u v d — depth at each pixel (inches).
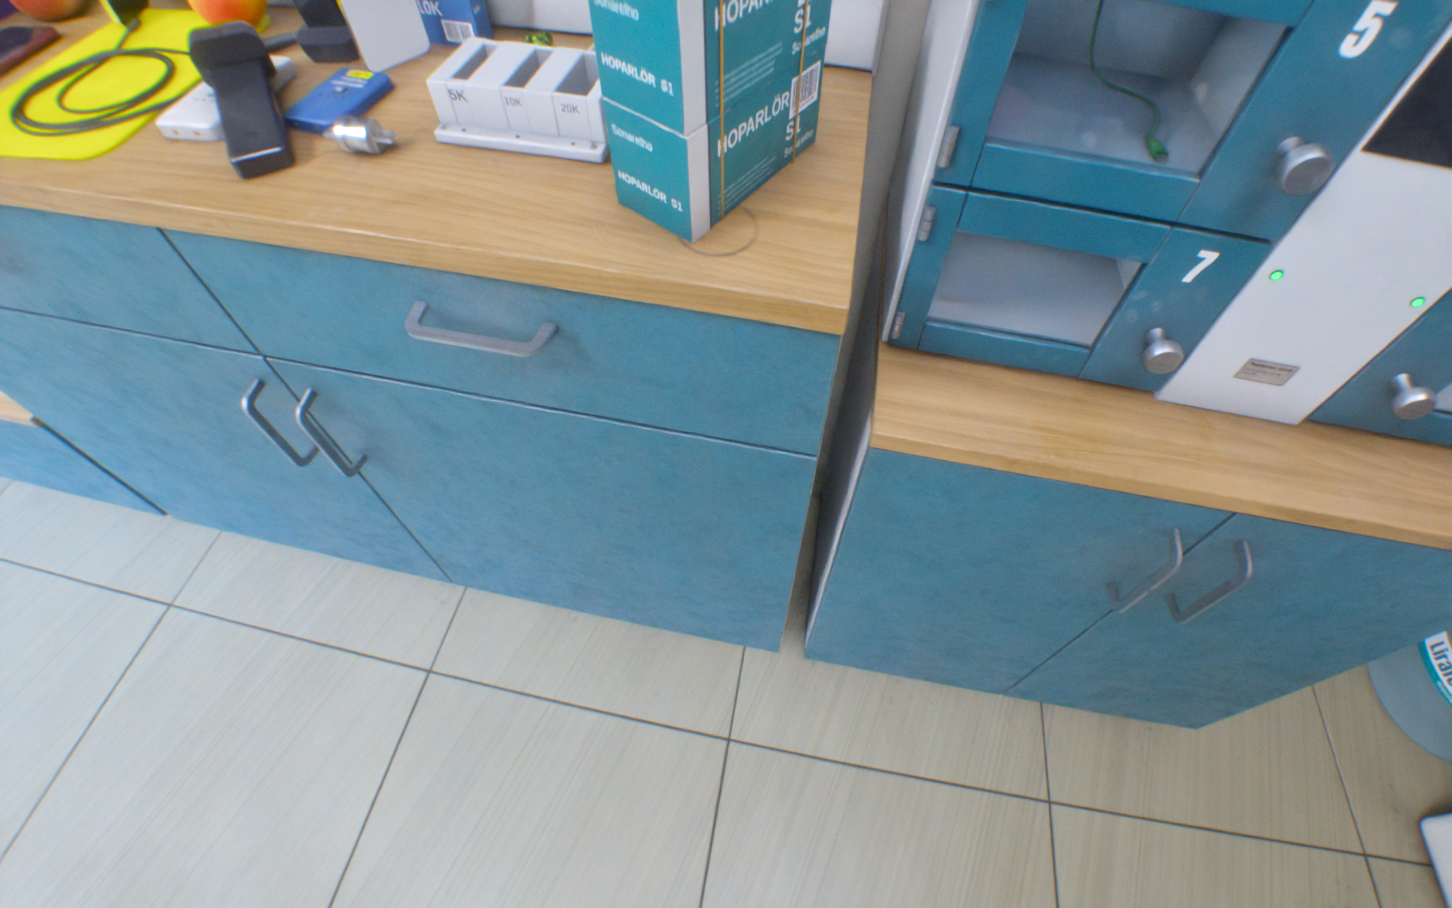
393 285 20.70
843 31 25.10
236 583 46.91
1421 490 21.78
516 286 19.72
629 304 19.46
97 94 22.90
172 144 21.18
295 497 37.48
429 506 34.52
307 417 26.89
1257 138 15.74
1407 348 19.65
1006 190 18.27
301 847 37.37
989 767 42.34
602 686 44.27
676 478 27.16
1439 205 16.02
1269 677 32.59
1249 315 19.92
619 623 46.99
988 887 38.24
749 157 19.36
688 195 17.66
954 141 17.24
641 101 16.47
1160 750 43.31
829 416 45.88
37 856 35.84
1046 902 37.86
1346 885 38.70
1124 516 23.46
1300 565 23.91
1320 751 43.55
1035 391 23.59
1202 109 22.40
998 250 27.61
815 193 20.86
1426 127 14.61
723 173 18.52
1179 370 22.29
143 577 46.71
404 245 18.82
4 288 25.25
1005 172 17.84
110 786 38.38
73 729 40.13
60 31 26.35
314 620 45.69
